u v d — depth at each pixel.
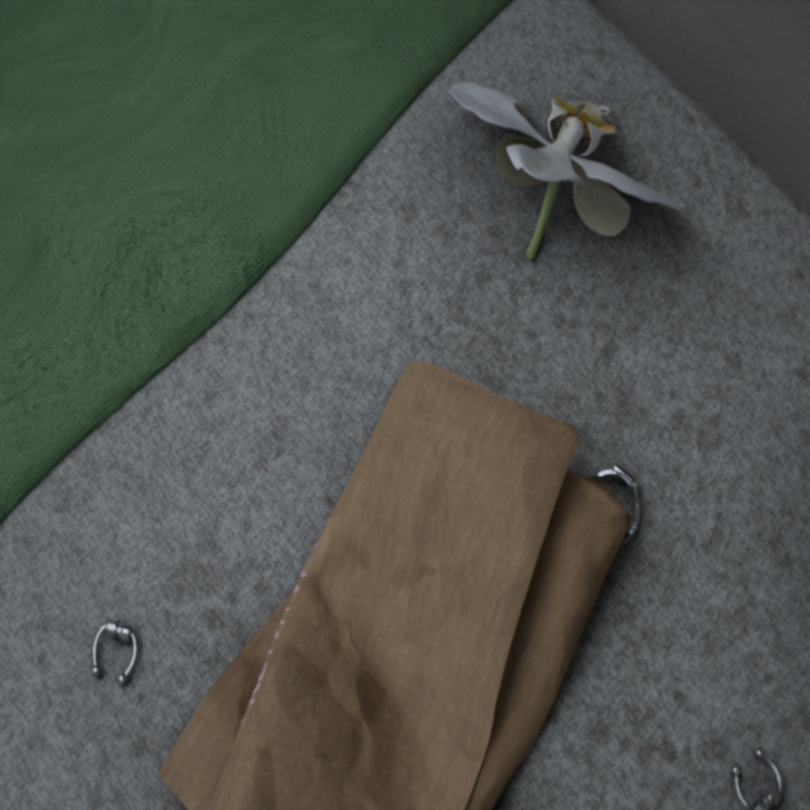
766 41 0.571
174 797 0.354
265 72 0.461
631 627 0.372
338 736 0.339
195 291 0.422
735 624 0.372
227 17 0.473
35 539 0.388
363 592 0.371
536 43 0.465
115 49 0.468
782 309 0.416
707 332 0.413
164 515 0.390
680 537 0.384
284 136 0.448
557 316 0.416
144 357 0.412
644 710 0.362
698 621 0.372
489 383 0.407
